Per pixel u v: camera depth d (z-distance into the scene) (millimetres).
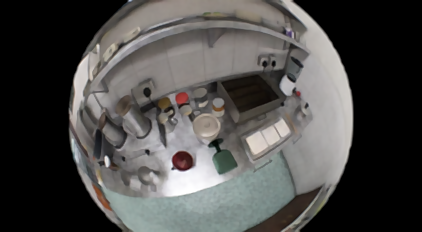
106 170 431
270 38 556
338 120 211
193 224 849
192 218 920
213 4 279
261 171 1266
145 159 569
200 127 556
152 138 566
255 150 567
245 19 288
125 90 516
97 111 435
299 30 292
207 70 683
